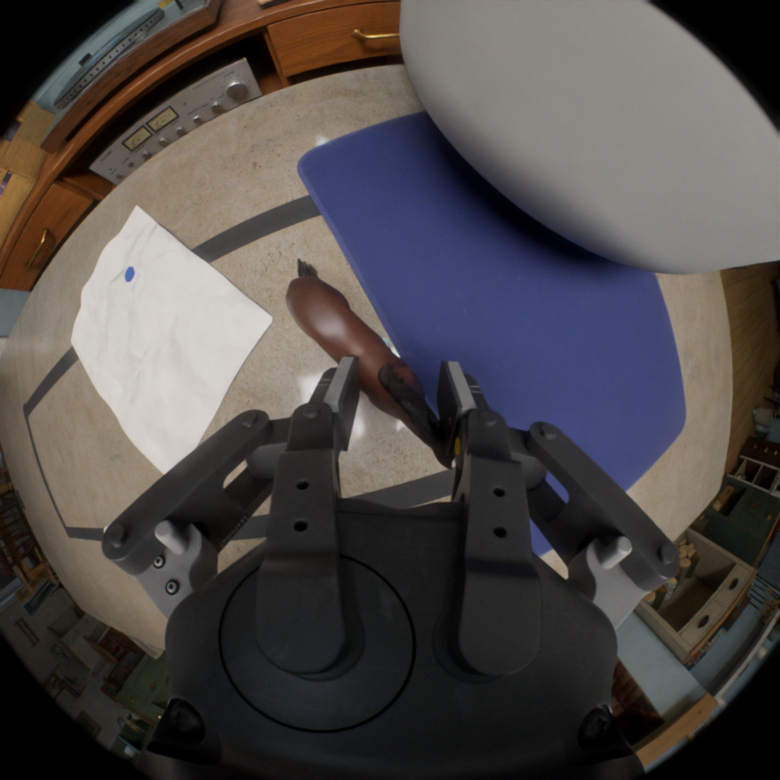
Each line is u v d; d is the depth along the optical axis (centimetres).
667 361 20.1
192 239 17.6
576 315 19.2
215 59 18.2
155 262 16.3
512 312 19.0
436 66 6.2
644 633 66.4
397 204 17.8
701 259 6.3
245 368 19.1
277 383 19.4
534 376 19.7
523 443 7.3
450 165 17.4
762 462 78.3
